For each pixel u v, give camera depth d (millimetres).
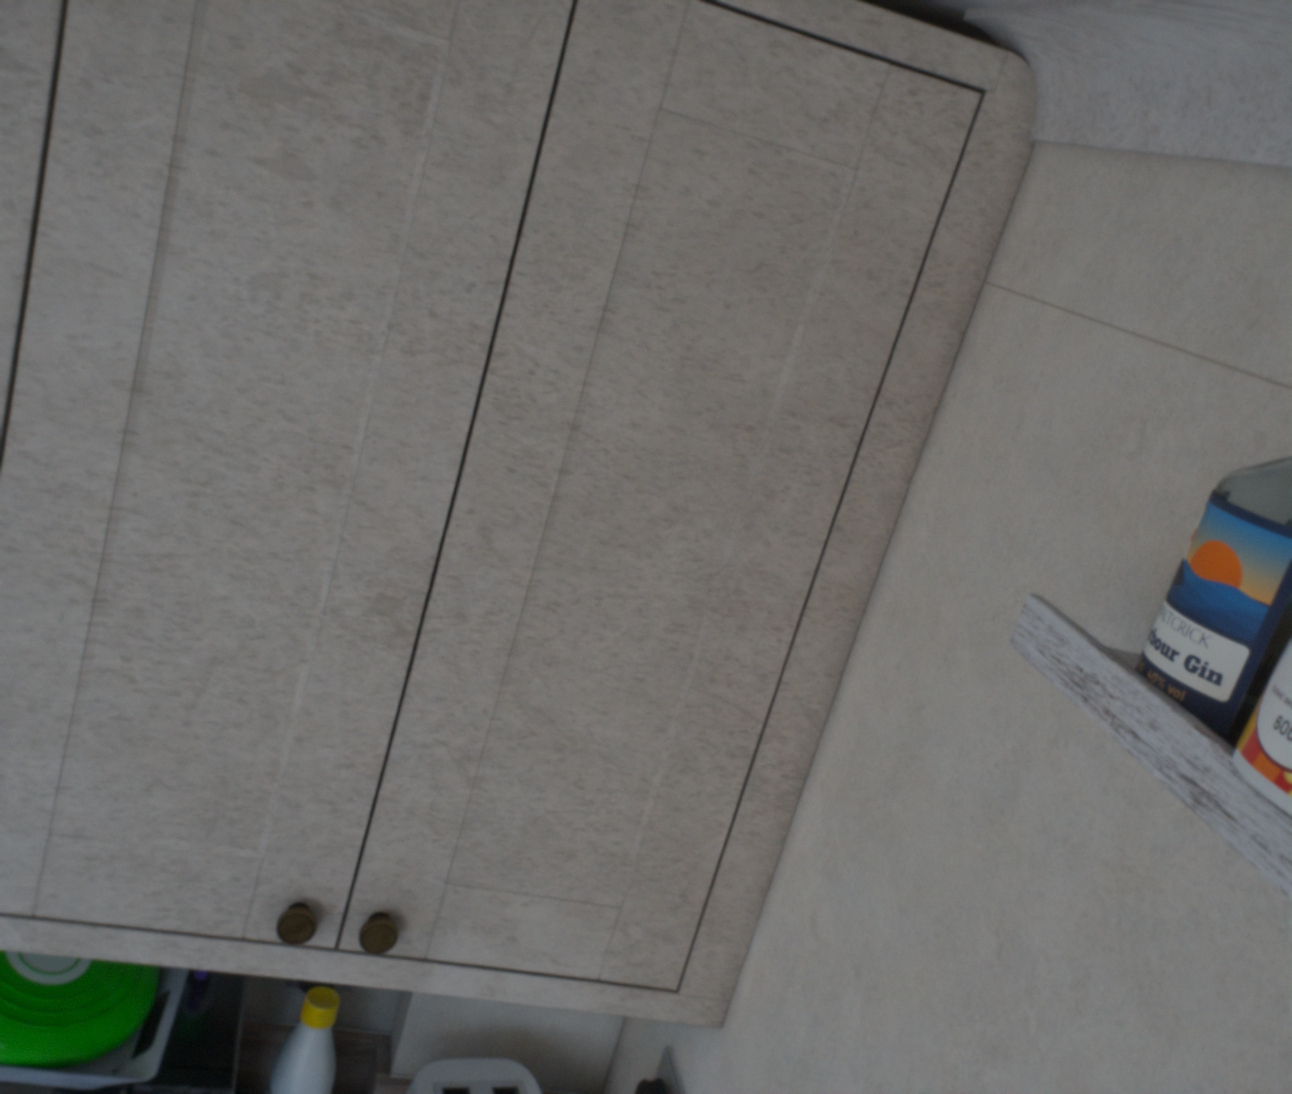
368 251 1071
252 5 999
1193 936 772
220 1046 1392
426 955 1298
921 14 1231
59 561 1105
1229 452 825
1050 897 904
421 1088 1504
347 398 1107
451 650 1195
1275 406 797
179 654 1154
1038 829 931
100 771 1176
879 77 1098
